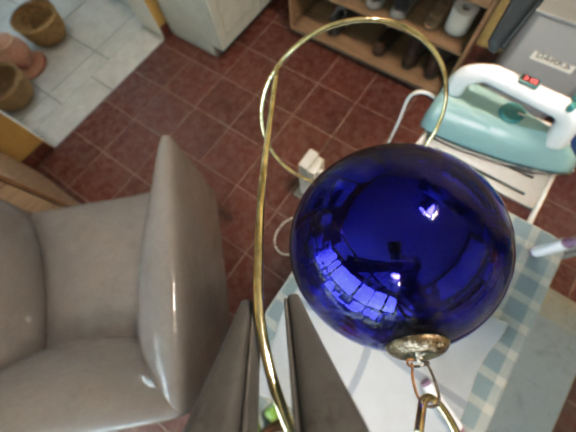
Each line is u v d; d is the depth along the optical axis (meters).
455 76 0.524
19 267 0.894
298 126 1.660
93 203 1.094
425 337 0.110
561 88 1.257
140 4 1.762
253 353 0.074
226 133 1.676
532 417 0.962
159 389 0.648
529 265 0.514
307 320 0.080
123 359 0.720
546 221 1.406
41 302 0.926
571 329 1.124
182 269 0.735
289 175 1.568
